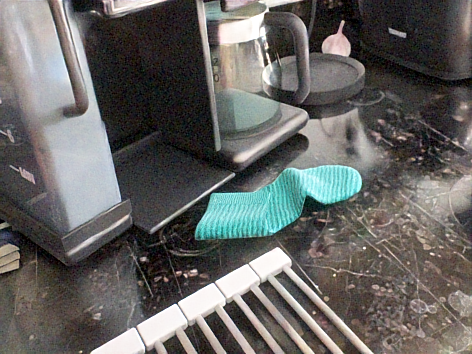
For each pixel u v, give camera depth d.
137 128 0.669
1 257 0.511
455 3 0.793
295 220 0.545
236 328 0.417
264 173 0.631
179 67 0.601
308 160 0.653
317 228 0.532
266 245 0.513
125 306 0.456
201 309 0.435
